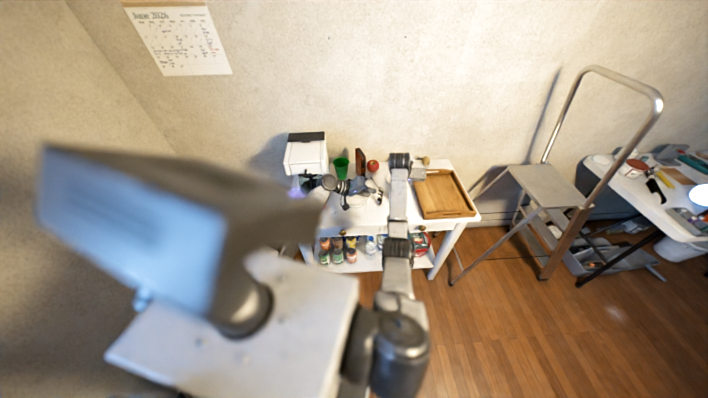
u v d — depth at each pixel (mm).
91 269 769
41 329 636
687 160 1305
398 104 1065
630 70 1019
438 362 1258
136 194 136
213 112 1032
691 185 1188
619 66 1002
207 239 121
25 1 634
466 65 957
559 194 1082
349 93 1011
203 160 274
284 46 862
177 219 127
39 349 629
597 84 1058
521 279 1585
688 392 1165
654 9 852
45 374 638
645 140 1333
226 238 122
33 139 639
